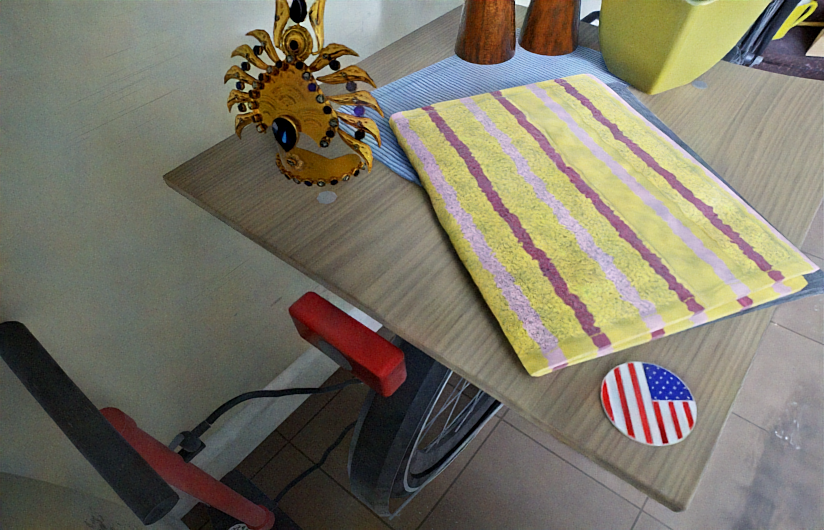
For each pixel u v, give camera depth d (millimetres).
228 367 762
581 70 421
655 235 275
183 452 541
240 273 668
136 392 628
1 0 335
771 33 1127
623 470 208
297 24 276
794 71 1566
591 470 900
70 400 368
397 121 350
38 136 384
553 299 248
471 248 276
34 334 471
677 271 258
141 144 458
